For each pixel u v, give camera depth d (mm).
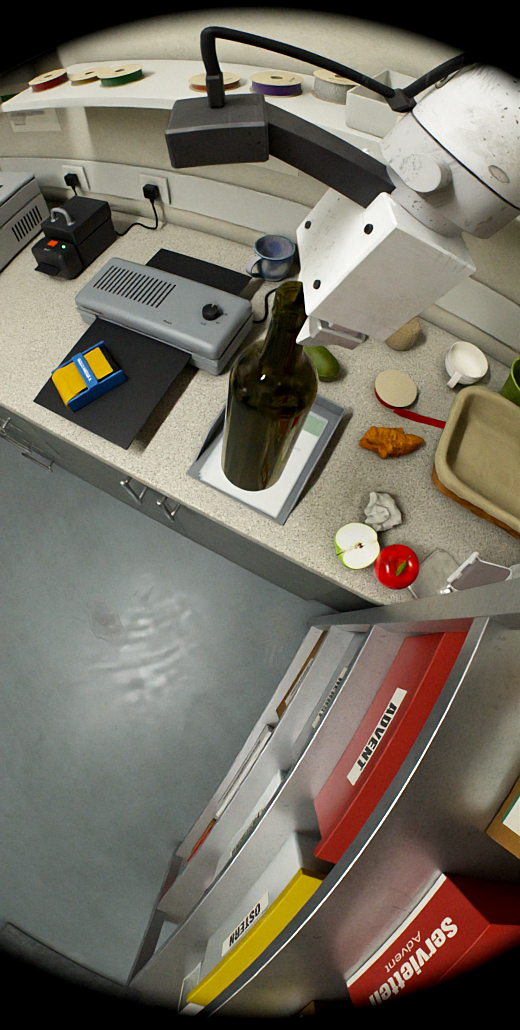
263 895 538
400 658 705
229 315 814
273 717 1450
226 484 826
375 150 420
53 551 1701
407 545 810
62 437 865
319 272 226
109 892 1331
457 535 816
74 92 468
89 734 1525
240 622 1648
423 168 133
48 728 1523
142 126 708
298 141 144
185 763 1509
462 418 853
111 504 1752
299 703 1092
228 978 404
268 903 499
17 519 1731
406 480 841
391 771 506
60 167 896
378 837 316
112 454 847
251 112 133
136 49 487
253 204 840
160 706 1564
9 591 1656
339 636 1136
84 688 1571
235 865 638
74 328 924
